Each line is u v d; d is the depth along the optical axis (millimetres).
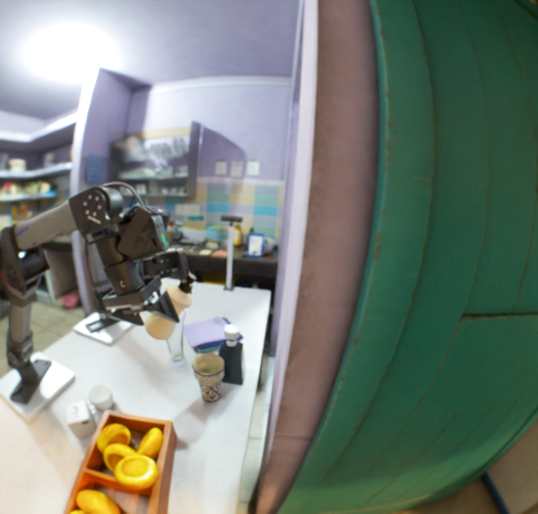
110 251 291
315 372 257
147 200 2055
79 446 233
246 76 1717
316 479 315
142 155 1899
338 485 350
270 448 331
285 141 1874
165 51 1205
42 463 144
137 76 1509
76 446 229
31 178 1808
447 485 375
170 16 800
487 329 216
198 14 831
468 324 219
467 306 222
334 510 437
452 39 129
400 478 345
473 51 126
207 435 368
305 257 222
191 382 523
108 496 154
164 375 528
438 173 186
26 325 286
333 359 251
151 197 2045
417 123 161
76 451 218
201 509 198
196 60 1411
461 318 220
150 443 259
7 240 210
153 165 1974
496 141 165
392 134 167
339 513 433
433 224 200
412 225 186
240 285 2095
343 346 246
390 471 333
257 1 746
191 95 1783
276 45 1223
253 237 1624
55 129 1348
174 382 510
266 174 1957
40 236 247
